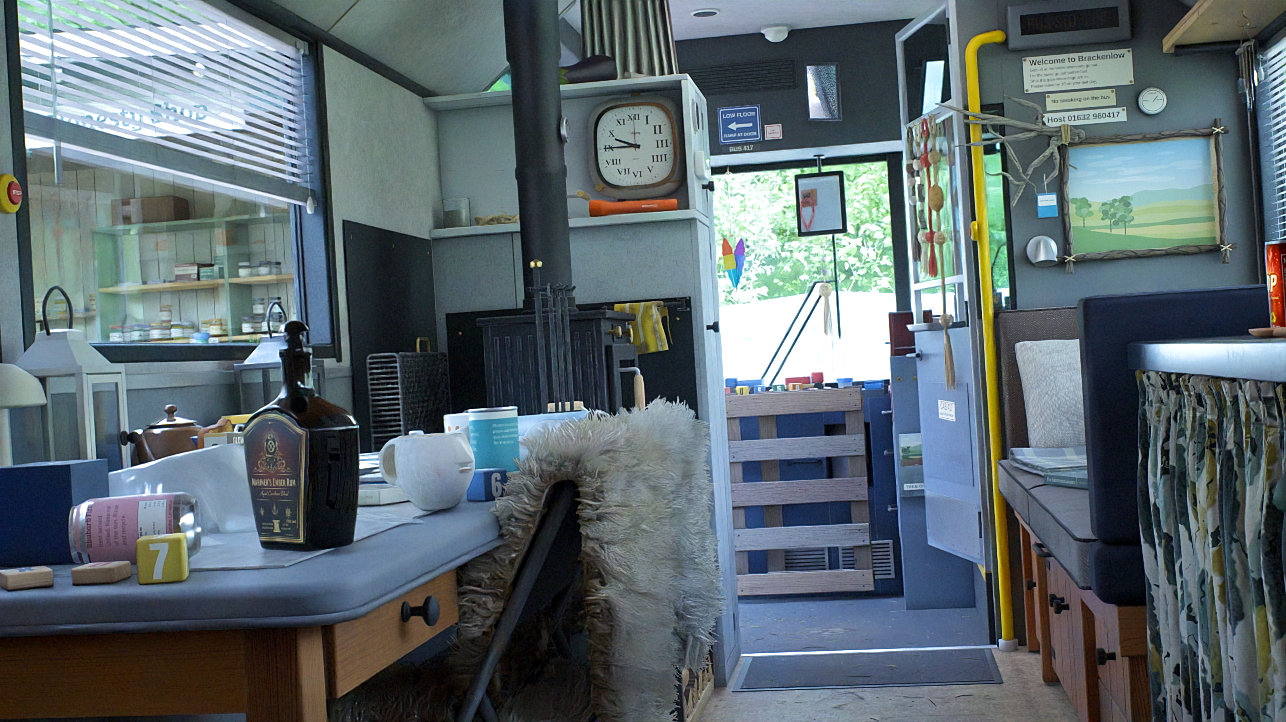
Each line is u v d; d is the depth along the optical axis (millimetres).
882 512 5641
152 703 1356
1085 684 3088
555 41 3869
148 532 1433
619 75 4659
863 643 4728
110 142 2570
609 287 4276
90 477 1536
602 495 1773
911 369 5265
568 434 1848
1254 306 2455
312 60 3518
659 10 4647
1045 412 4211
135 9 2711
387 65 4032
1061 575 3630
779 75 5589
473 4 4138
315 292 3520
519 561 1811
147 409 2604
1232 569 1771
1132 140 4446
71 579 1351
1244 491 1764
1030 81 4515
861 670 4308
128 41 2689
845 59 5560
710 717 3884
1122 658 2719
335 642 1403
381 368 3821
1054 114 4505
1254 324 2456
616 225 4272
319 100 3530
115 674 1361
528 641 2029
